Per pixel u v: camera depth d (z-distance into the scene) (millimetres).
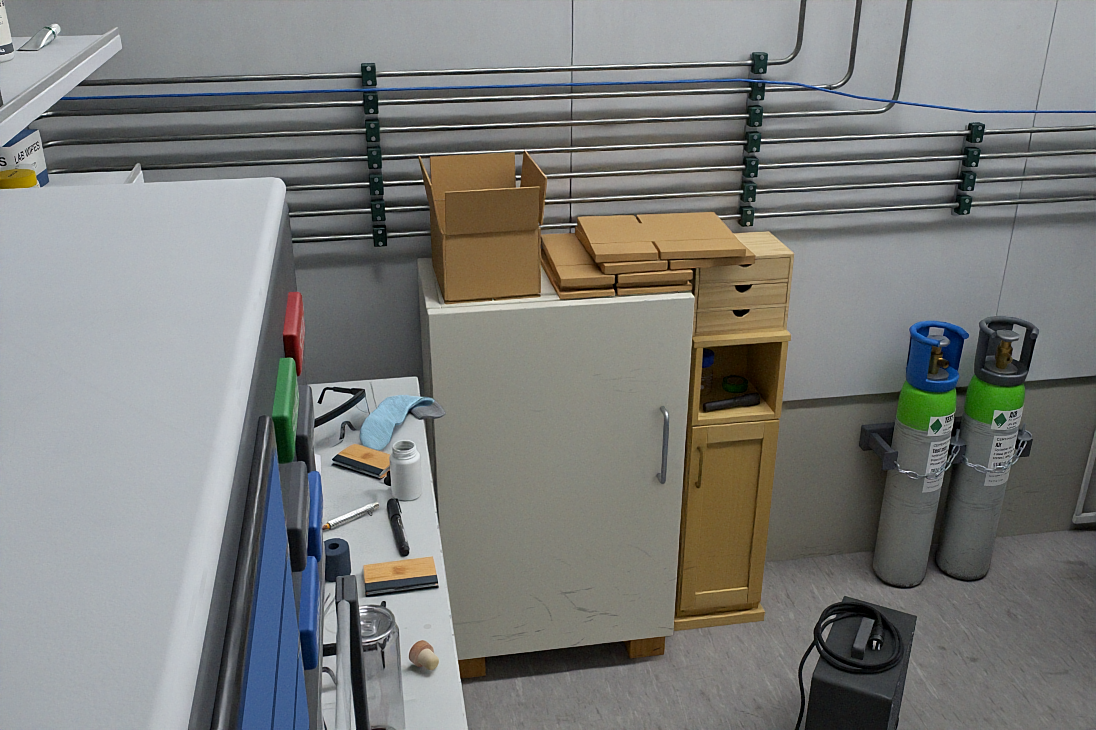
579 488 2354
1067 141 2594
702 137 2430
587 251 2313
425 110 2298
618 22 2290
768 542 2970
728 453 2536
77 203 325
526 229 2121
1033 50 2480
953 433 2868
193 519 168
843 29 2381
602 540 2424
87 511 170
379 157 2284
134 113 2171
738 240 2258
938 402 2645
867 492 2956
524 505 2348
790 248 2586
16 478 179
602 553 2439
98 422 197
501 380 2209
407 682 1274
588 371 2235
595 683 2553
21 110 1169
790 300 2647
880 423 2846
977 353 2700
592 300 2187
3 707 130
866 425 2836
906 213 2601
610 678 2569
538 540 2394
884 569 2887
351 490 1665
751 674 2582
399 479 1620
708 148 2444
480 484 2306
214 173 2277
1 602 149
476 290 2157
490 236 2116
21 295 255
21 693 133
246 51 2186
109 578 154
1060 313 2801
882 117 2485
